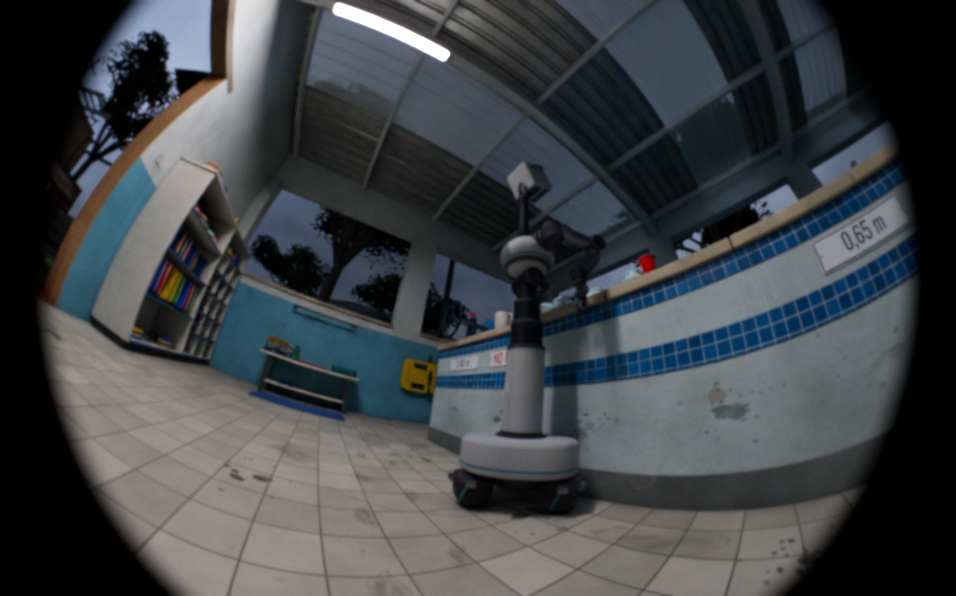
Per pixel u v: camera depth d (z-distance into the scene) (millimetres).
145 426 218
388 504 536
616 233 3989
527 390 814
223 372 1774
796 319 331
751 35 788
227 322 2004
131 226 631
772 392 337
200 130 1037
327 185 3354
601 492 637
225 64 888
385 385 2906
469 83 2250
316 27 1504
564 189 3409
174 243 989
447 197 3861
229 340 1960
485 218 4195
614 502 578
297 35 1478
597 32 1526
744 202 2228
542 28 1618
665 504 441
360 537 327
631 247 3818
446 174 3491
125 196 509
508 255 1090
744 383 424
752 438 334
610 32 1457
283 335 2393
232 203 2061
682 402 573
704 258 640
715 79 1439
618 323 899
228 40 740
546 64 1955
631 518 439
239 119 1489
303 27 1462
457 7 1511
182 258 1105
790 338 336
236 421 722
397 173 3499
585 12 1397
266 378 2049
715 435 435
